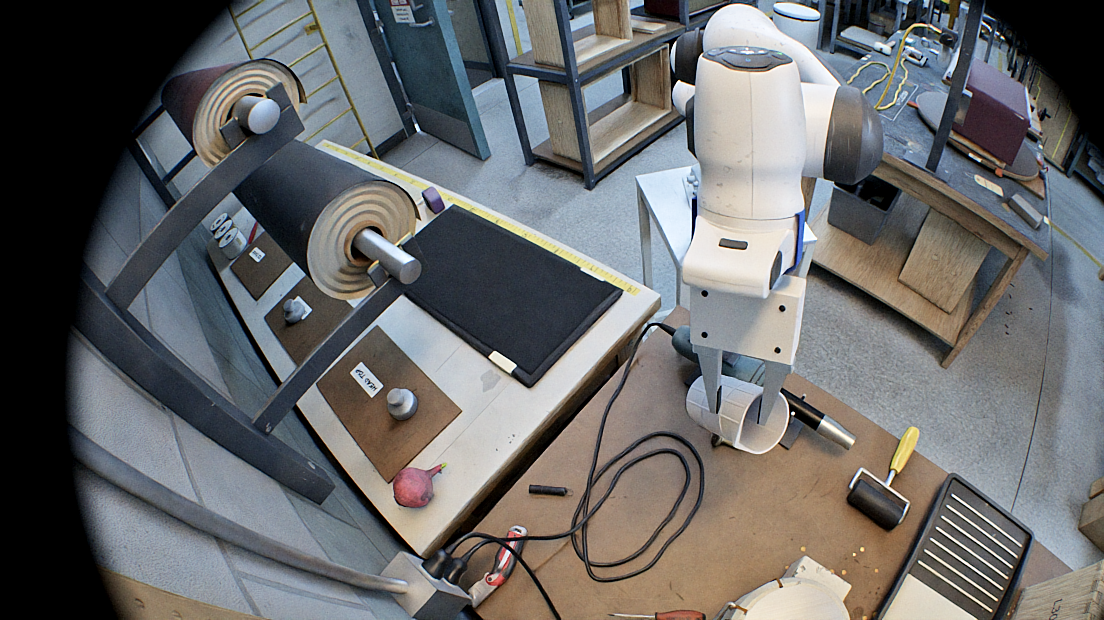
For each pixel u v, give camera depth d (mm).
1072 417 1600
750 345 442
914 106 1390
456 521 819
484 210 1187
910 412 1747
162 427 297
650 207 1268
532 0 1687
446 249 1106
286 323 1079
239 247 1285
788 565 713
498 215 1170
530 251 1068
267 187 578
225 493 341
